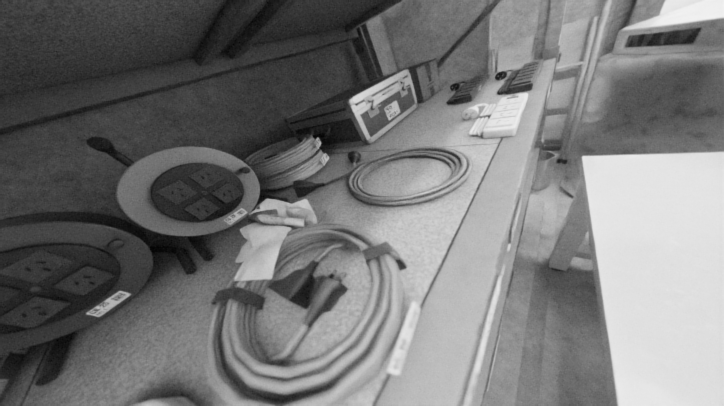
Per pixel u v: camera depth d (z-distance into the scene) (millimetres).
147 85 564
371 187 453
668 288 280
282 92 982
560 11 715
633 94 682
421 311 208
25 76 383
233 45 641
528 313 791
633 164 467
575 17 1020
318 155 641
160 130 692
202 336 276
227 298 251
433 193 340
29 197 531
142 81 556
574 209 616
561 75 1204
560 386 620
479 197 313
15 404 289
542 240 1006
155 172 373
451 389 155
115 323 365
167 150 381
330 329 224
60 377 303
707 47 522
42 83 428
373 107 664
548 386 628
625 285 298
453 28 1284
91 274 323
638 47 657
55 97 463
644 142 703
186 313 323
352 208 409
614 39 1009
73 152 571
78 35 335
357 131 677
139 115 652
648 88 639
